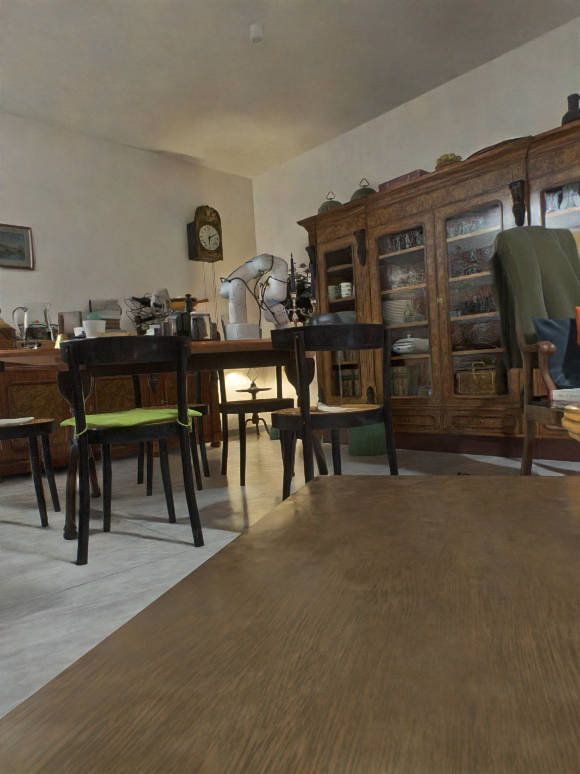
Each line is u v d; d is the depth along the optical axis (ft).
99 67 11.285
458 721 0.773
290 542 1.637
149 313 14.667
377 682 0.881
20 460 11.479
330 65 11.731
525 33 11.005
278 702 0.843
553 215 9.920
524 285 7.382
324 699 0.844
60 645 4.031
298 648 1.005
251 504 8.079
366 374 13.135
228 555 1.553
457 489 2.192
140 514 7.881
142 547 6.301
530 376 7.426
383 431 11.935
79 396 5.918
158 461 12.983
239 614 1.163
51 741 0.783
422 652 0.964
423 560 1.418
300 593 1.255
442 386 11.634
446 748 0.720
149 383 13.559
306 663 0.951
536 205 9.997
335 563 1.436
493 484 2.242
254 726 0.789
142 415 6.096
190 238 16.257
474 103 12.269
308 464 5.995
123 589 5.052
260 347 7.719
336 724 0.783
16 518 8.099
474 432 11.141
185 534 6.723
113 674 0.954
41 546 6.586
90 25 9.951
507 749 0.711
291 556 1.512
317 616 1.131
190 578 1.391
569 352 6.874
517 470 9.374
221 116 13.725
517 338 7.517
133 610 4.572
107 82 11.863
